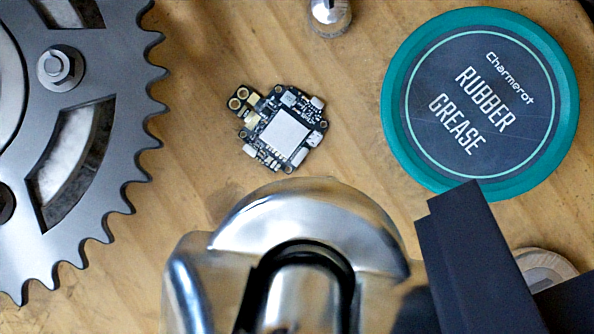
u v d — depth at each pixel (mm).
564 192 414
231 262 76
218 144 423
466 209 69
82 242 350
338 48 420
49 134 351
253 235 77
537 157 367
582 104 414
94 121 360
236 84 423
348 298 76
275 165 418
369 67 419
